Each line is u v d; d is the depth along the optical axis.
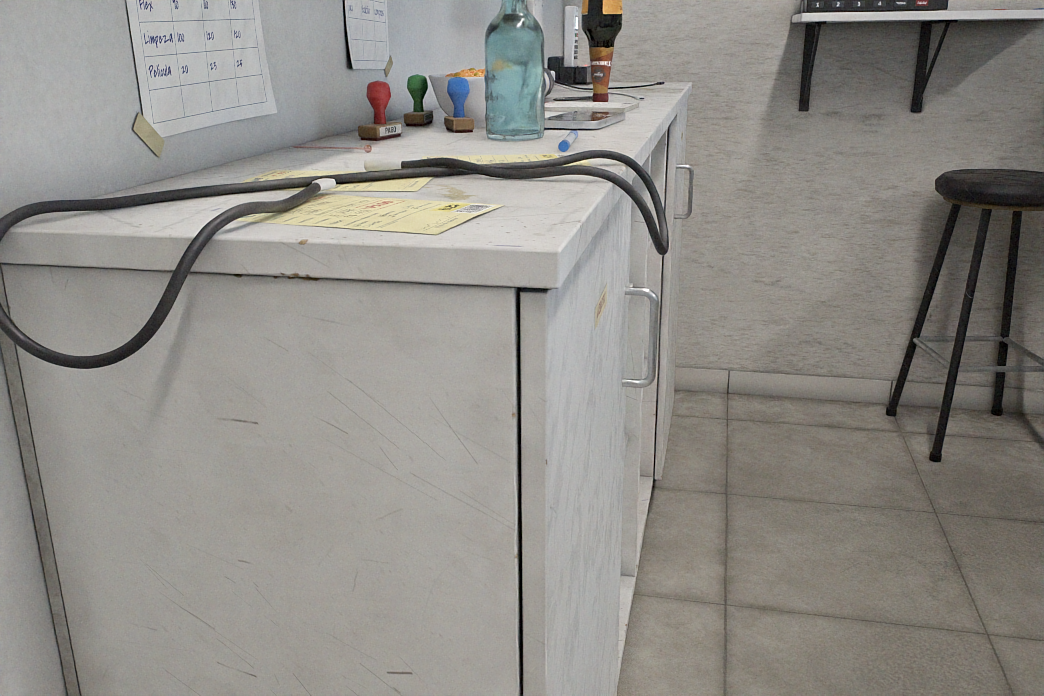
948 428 2.498
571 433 0.636
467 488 0.559
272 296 0.548
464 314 0.525
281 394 0.567
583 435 0.699
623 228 0.900
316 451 0.574
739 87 2.498
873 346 2.634
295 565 0.604
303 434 0.572
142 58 0.729
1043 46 2.317
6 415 0.612
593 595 0.830
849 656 1.590
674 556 1.899
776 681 1.530
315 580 0.605
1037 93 2.352
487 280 0.512
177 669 0.654
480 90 1.135
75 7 0.653
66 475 0.622
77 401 0.601
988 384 2.598
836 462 2.307
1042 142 2.383
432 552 0.579
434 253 0.513
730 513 2.067
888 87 2.421
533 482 0.552
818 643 1.624
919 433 2.470
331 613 0.610
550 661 0.603
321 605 0.610
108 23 0.689
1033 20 2.304
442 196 0.667
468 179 0.745
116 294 0.570
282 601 0.616
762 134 2.523
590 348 0.709
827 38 2.416
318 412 0.565
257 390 0.570
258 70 0.903
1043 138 2.380
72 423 0.608
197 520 0.610
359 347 0.546
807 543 1.943
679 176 2.007
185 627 0.641
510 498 0.555
